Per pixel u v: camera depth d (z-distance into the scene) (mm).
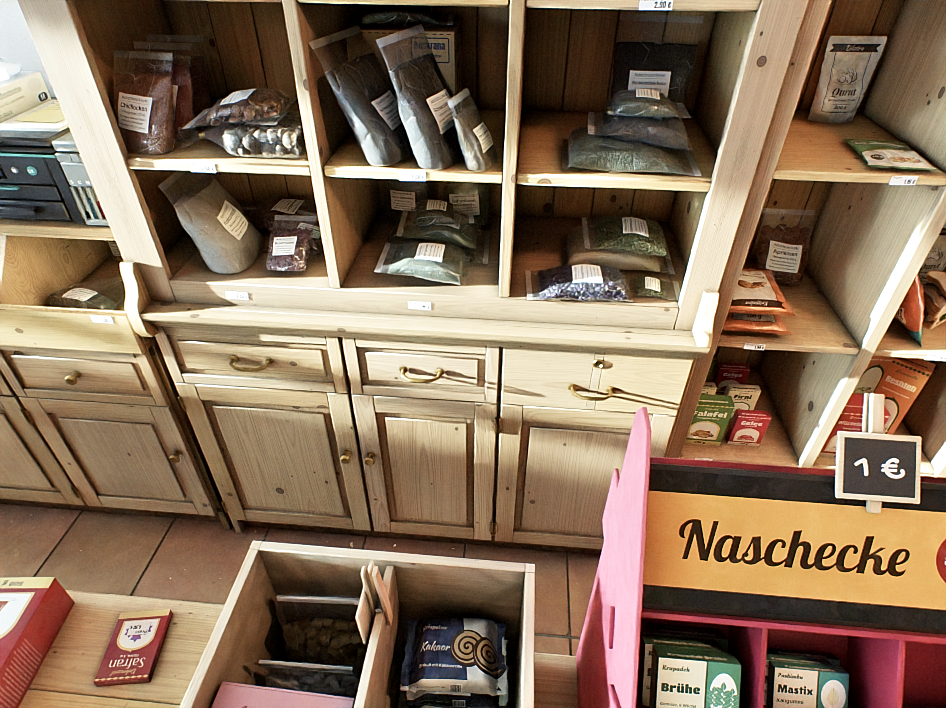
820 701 569
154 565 1878
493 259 1436
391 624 710
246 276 1367
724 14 1242
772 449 1611
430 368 1423
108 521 2007
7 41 1479
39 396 1619
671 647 567
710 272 1215
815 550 540
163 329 1420
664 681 546
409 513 1789
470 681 702
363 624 663
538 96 1434
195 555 1907
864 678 576
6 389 1613
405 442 1594
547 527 1771
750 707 552
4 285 1435
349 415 1544
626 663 554
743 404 1670
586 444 1536
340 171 1160
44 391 1605
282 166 1165
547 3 952
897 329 1387
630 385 1396
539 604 1783
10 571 1859
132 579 1840
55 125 1306
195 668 751
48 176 1312
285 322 1328
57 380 1577
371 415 1537
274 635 816
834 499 539
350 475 1697
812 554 540
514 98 1043
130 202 1236
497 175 1137
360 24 1261
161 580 1838
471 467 1642
